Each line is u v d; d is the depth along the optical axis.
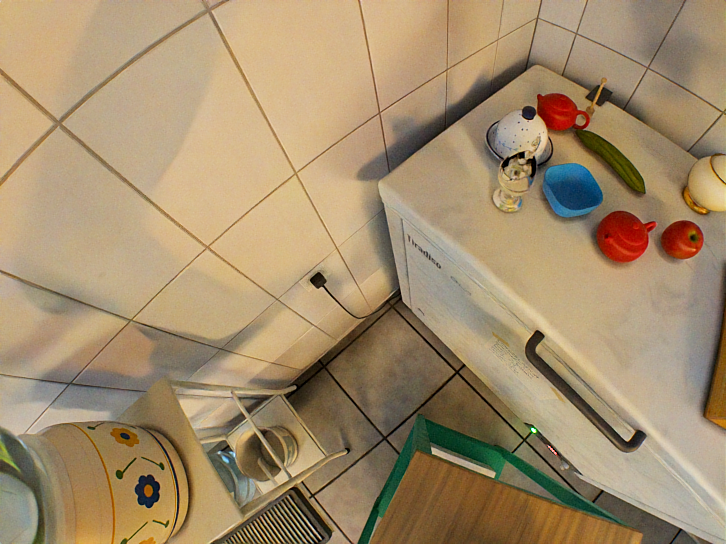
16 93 0.181
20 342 0.320
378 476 1.083
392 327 1.330
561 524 0.310
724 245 0.409
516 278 0.469
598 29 0.547
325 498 1.072
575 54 0.642
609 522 0.296
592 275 0.445
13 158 0.210
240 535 0.607
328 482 1.099
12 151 0.206
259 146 0.435
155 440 0.459
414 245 0.690
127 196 0.335
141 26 0.224
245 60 0.326
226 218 0.484
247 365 0.897
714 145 0.491
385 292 1.307
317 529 0.600
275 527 0.610
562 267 0.461
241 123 0.387
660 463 0.363
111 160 0.292
